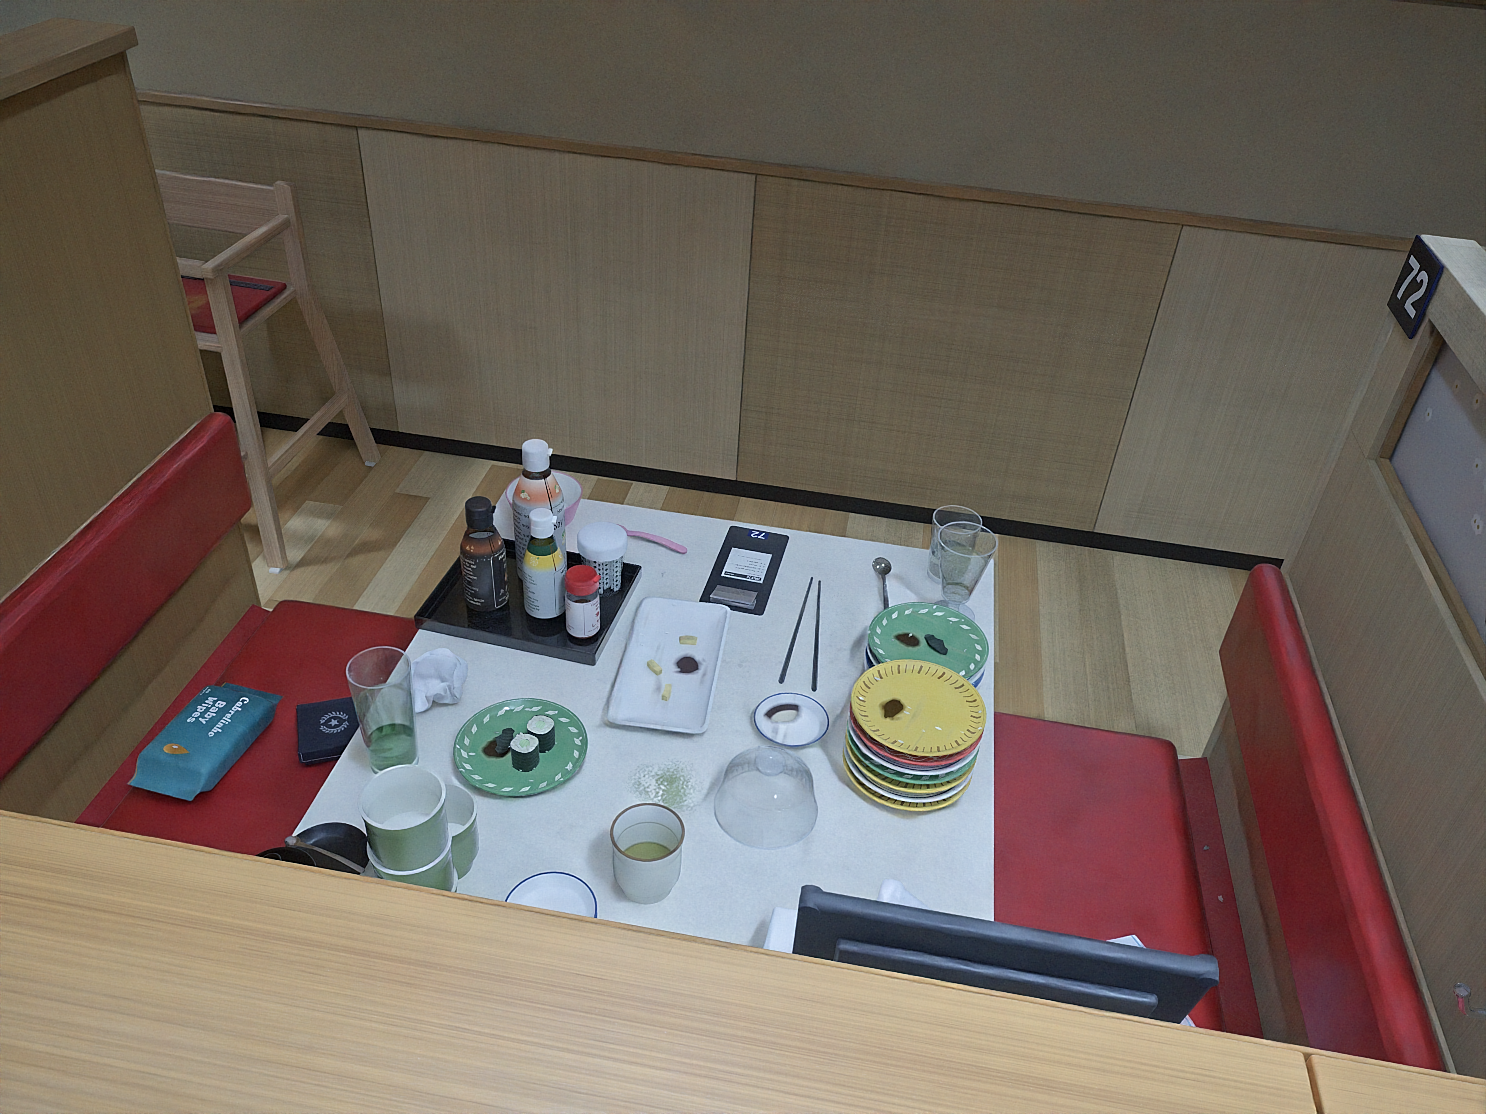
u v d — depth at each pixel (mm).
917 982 469
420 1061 429
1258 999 1502
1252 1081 443
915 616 1493
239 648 1921
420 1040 435
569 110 2533
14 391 1383
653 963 467
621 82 2480
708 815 1285
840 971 470
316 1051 429
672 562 1647
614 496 3009
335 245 2797
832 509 3018
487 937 472
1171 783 1749
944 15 2302
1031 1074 440
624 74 2470
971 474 2881
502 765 1305
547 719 1325
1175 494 2821
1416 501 1327
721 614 1541
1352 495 1445
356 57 2542
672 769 1336
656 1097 423
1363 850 1211
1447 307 1264
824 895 722
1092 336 2621
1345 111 2285
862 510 3005
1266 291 2498
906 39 2339
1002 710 2463
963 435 2821
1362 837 1226
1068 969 720
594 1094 423
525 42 2464
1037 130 2400
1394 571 1300
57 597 1427
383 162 2654
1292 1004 1396
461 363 2934
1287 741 1387
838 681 1472
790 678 1470
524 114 2555
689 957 471
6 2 2598
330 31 2518
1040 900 1562
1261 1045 456
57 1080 415
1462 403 1255
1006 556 2907
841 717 1420
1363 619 1361
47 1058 421
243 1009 441
